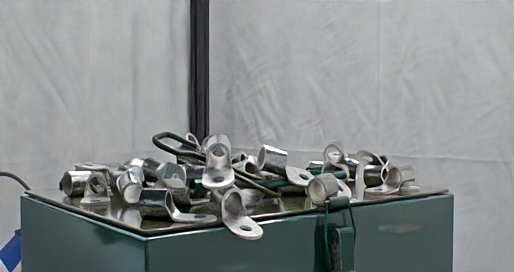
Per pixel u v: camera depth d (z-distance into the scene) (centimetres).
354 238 47.6
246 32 133.0
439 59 112.8
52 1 106.6
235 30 135.2
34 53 104.9
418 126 113.6
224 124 138.9
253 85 132.2
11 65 101.5
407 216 52.3
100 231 42.5
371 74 119.0
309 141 127.4
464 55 110.3
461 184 111.4
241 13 133.7
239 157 64.8
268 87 130.3
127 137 122.1
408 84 114.6
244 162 54.3
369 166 57.8
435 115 113.3
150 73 127.9
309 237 45.6
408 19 114.3
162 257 38.2
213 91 139.3
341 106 122.9
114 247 40.9
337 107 123.5
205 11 134.9
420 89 113.2
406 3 114.6
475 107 109.1
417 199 53.2
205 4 134.8
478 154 108.9
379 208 50.1
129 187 49.0
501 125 107.0
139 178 47.5
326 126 125.3
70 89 109.6
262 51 130.5
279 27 128.9
